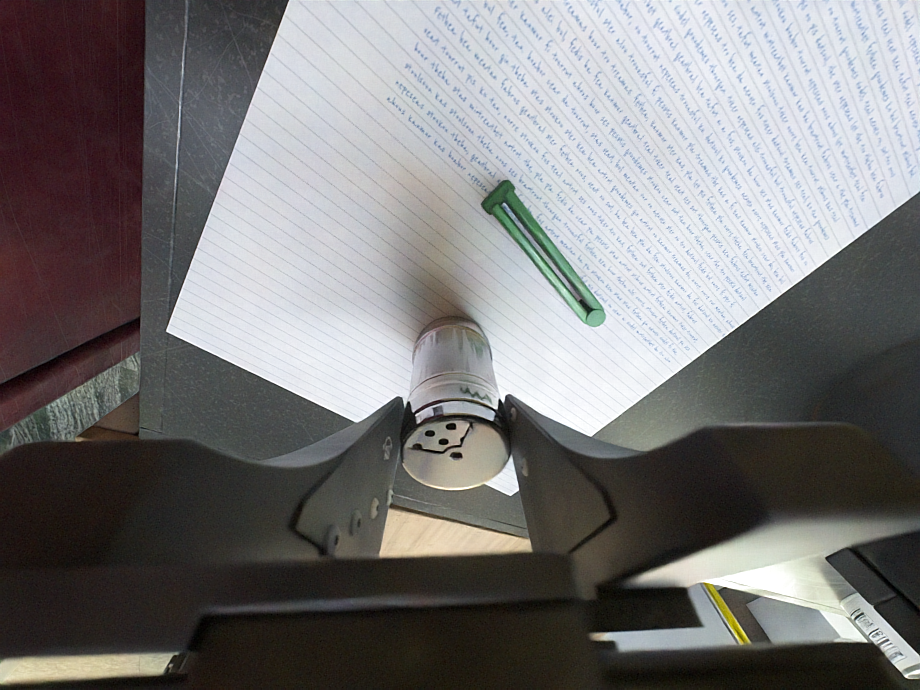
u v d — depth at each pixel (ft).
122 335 1.252
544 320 0.646
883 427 0.885
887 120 0.492
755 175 0.524
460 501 0.958
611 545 0.186
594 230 0.557
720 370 0.743
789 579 1.399
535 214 0.537
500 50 0.425
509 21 0.411
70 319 1.004
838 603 1.591
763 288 0.635
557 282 0.539
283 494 0.165
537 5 0.404
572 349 0.687
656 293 0.628
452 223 0.538
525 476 0.371
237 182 0.489
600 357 0.702
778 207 0.553
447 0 0.398
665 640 3.031
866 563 1.108
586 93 0.455
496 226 0.544
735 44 0.435
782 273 0.620
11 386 0.934
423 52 0.422
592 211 0.540
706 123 0.482
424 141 0.474
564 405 0.773
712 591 3.444
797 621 5.895
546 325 0.652
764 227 0.570
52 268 0.889
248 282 0.572
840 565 1.150
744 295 0.641
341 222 0.527
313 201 0.509
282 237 0.535
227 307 0.594
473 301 0.615
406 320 0.629
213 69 0.420
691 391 0.773
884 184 0.542
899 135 0.504
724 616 3.218
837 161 0.519
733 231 0.571
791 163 0.517
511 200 0.472
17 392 0.943
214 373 0.670
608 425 0.819
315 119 0.453
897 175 0.536
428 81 0.438
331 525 0.220
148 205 0.499
